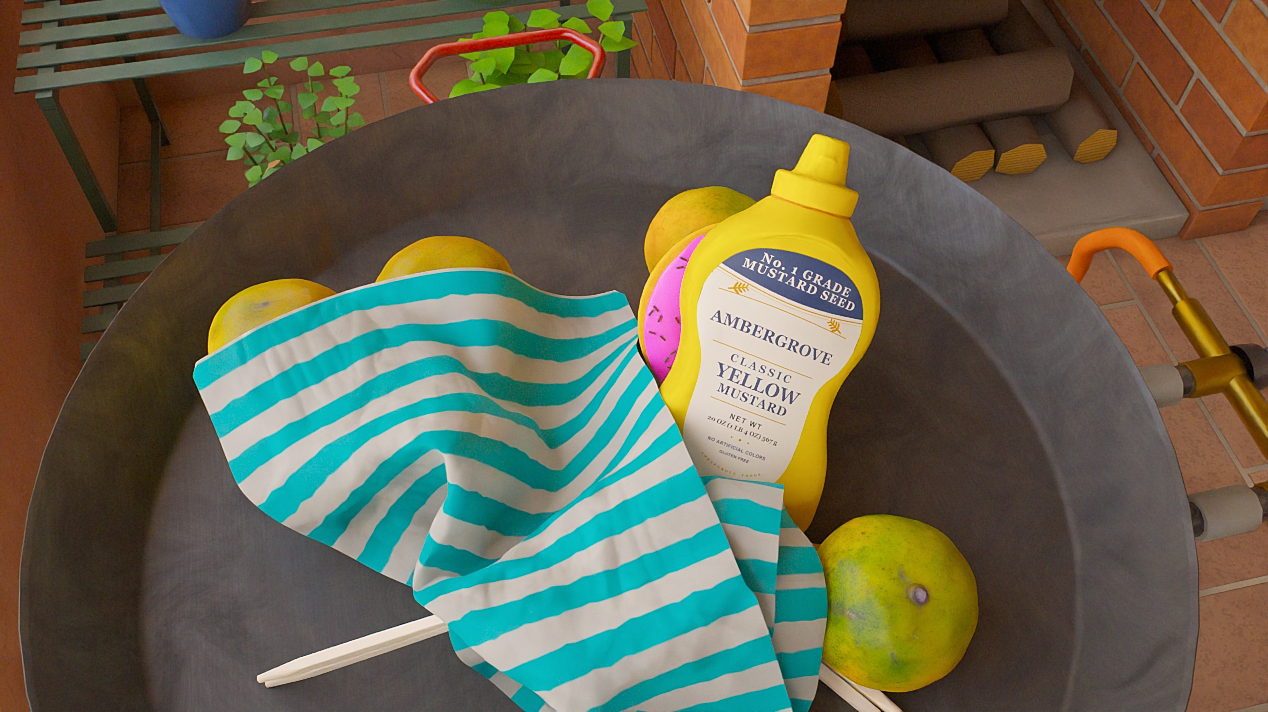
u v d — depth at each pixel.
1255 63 1.536
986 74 1.668
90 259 1.572
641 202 0.744
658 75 1.697
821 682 0.557
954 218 0.686
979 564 0.595
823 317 0.547
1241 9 1.544
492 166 0.741
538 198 0.745
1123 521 0.582
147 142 1.835
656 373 0.608
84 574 0.558
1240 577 1.432
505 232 0.728
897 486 0.622
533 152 0.744
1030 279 0.656
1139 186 1.749
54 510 0.559
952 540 0.603
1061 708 0.551
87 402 0.594
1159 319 1.666
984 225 0.674
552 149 0.745
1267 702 1.343
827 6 1.234
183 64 1.287
